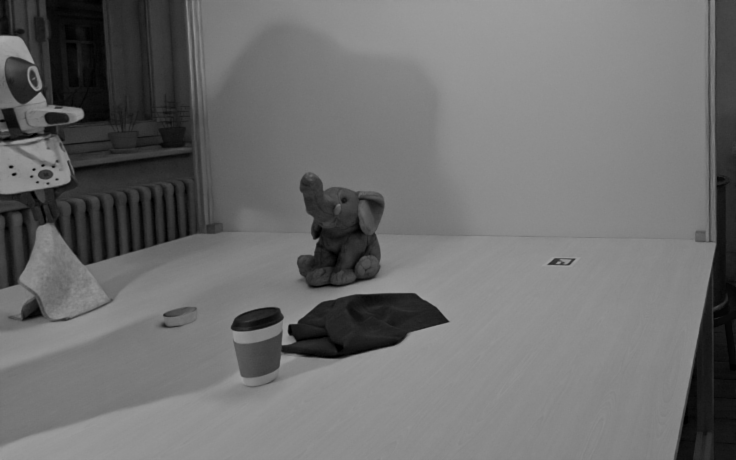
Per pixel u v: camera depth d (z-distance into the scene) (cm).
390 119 178.2
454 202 178.3
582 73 172.8
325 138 180.2
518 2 172.9
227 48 180.9
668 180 172.8
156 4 325.6
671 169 172.5
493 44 174.3
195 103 179.6
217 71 181.6
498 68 174.6
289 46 179.3
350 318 108.5
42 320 117.1
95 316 119.0
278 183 182.4
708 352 169.4
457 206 178.3
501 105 175.3
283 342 106.9
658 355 101.2
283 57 179.6
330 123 179.8
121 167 292.7
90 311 121.6
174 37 335.3
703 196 172.3
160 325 114.5
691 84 170.5
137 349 104.4
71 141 286.1
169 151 304.1
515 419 82.5
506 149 176.0
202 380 93.5
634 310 120.7
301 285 136.2
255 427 80.9
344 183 180.7
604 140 173.5
